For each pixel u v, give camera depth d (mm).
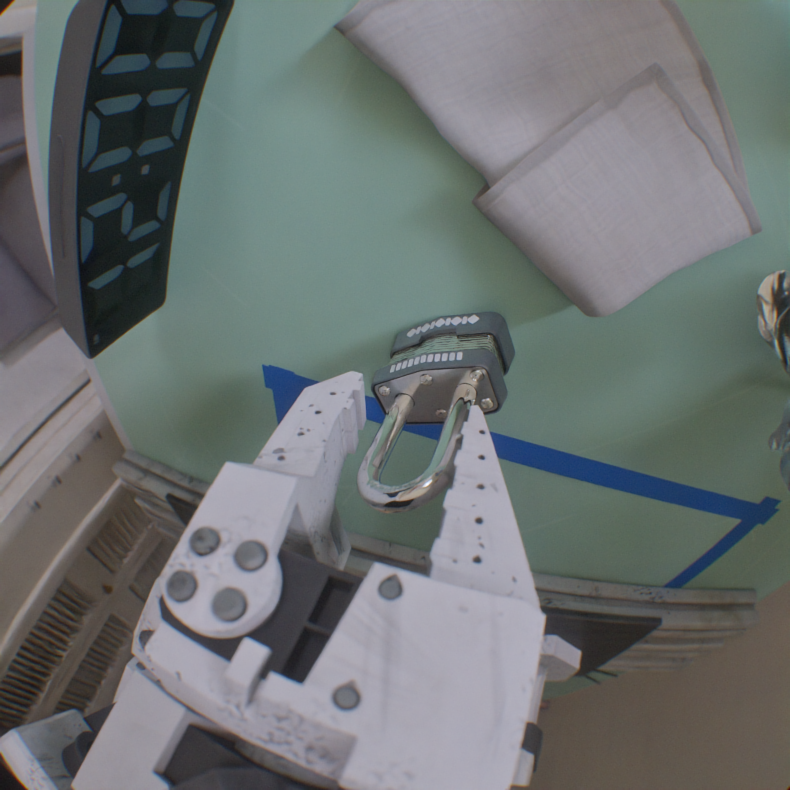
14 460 637
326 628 64
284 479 75
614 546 209
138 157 111
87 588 844
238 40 101
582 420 162
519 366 156
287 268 160
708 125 78
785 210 82
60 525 717
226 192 144
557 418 166
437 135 112
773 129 69
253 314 181
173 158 131
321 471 94
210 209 151
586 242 108
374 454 113
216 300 183
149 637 116
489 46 85
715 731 256
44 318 945
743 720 225
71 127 75
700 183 87
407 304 155
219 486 73
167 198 145
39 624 640
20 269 867
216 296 181
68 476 740
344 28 84
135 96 89
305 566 68
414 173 122
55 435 724
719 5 51
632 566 217
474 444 102
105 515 879
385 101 108
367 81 105
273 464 91
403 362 133
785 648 230
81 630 799
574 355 146
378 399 140
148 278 168
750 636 298
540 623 60
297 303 170
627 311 128
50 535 681
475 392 124
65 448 715
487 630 55
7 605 511
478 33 83
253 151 130
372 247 144
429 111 100
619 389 148
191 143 133
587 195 101
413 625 56
